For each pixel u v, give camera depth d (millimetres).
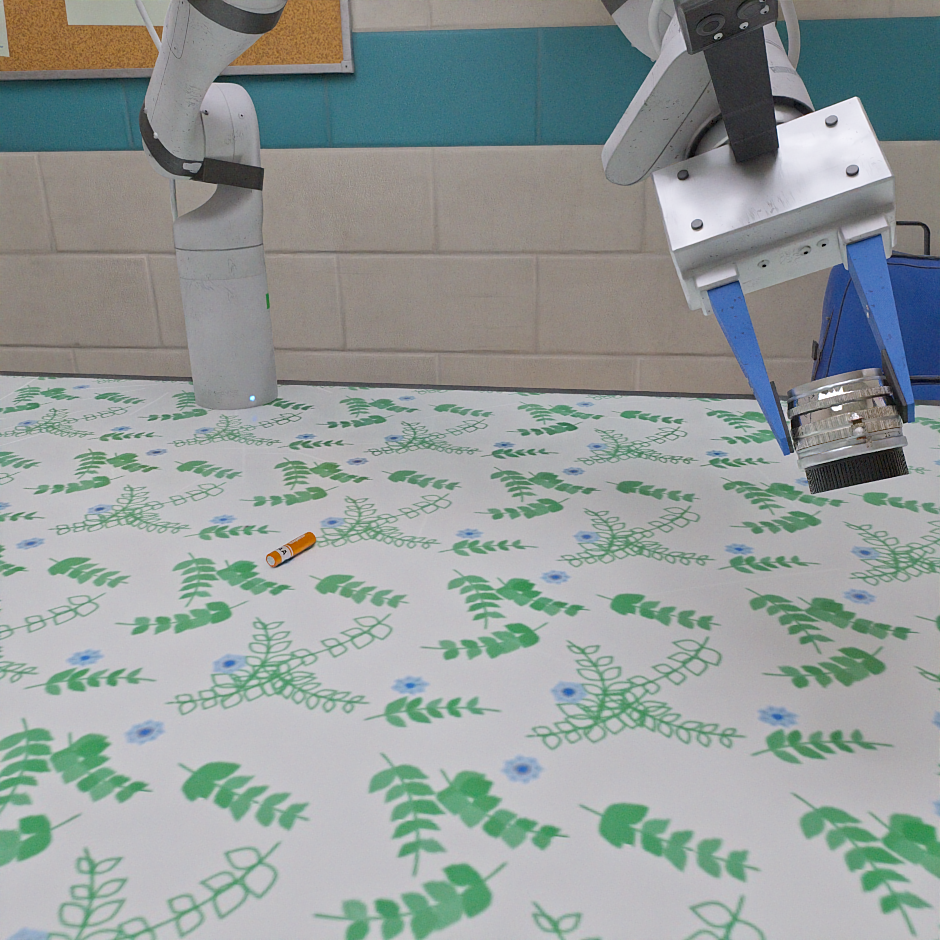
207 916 370
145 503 764
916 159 1666
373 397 1036
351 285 1877
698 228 469
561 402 1007
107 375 1153
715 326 1820
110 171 1849
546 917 367
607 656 541
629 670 527
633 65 1665
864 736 469
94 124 1818
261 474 821
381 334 1908
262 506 755
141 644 561
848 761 451
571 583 624
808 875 385
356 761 457
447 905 374
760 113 455
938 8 1576
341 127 1765
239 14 762
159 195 1855
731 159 482
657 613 585
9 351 2023
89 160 1846
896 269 1564
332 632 571
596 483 789
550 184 1758
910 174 1677
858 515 719
